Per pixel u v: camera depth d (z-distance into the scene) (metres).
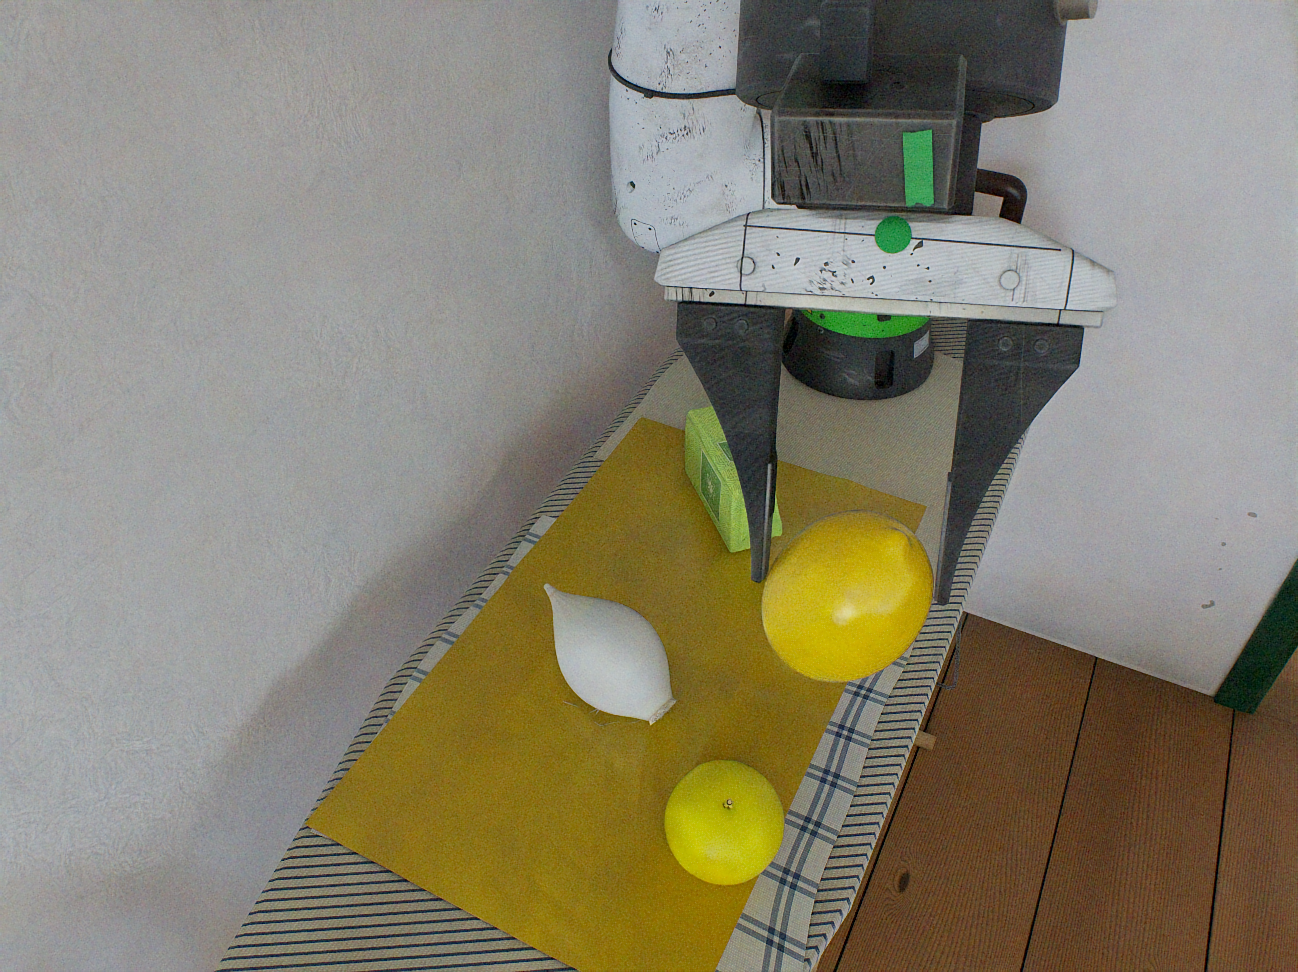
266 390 0.658
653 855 0.638
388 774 0.684
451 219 0.783
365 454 0.776
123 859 0.668
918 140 0.222
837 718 0.717
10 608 0.533
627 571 0.821
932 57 0.246
